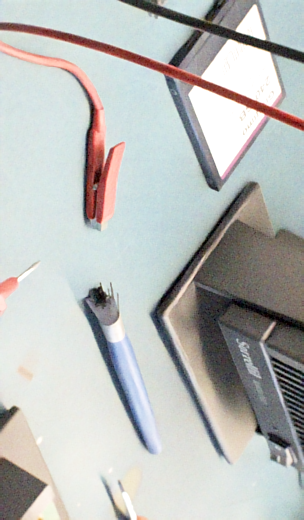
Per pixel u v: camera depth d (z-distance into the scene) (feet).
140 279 2.260
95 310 2.127
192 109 2.146
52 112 1.883
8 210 1.884
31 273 1.988
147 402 2.368
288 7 2.330
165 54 2.065
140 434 2.473
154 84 2.071
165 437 2.564
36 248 1.975
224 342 2.542
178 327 2.365
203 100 2.162
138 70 2.020
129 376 2.280
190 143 2.228
